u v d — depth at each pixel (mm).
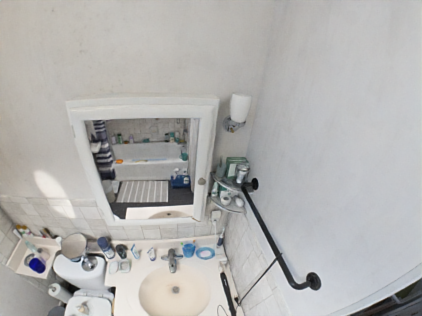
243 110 580
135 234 963
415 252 141
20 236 743
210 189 881
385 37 176
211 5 446
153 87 562
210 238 1101
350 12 224
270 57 549
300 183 443
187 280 999
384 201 211
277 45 498
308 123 407
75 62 444
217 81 598
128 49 472
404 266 152
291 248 460
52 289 816
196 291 941
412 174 165
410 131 167
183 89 589
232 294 839
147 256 1002
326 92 337
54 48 395
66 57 425
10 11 266
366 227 240
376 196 227
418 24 117
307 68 386
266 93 602
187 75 565
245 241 782
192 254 1064
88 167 547
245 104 568
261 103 644
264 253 615
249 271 719
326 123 348
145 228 946
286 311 419
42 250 753
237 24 495
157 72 537
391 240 186
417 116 154
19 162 558
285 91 491
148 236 997
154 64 520
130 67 506
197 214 807
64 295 883
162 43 488
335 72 303
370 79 226
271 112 579
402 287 143
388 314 796
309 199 405
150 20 438
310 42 356
